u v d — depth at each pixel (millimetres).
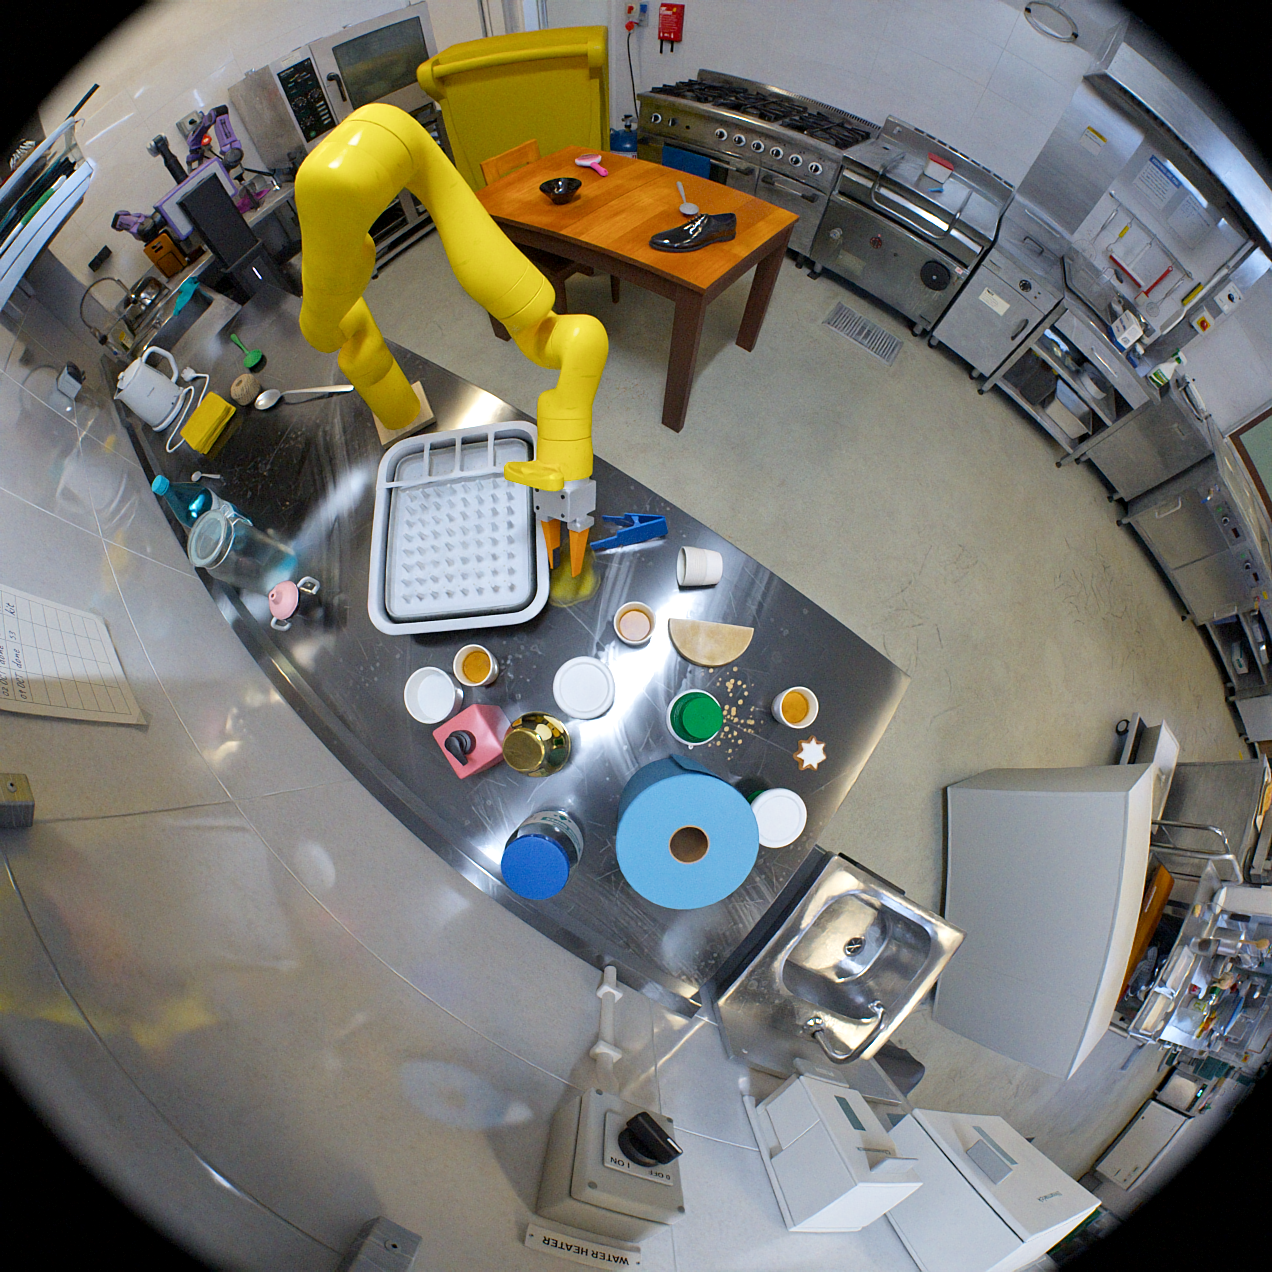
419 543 726
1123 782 792
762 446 1813
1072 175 814
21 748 126
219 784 360
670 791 497
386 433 802
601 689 633
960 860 1308
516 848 525
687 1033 508
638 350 1921
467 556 722
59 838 123
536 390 1862
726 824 489
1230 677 1466
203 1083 85
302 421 835
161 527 683
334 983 261
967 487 1810
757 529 1728
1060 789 977
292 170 1327
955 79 786
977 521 1771
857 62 1012
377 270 2113
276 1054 152
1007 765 1524
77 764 185
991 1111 1009
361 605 743
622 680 723
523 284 372
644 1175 163
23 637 177
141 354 1012
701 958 621
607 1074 318
